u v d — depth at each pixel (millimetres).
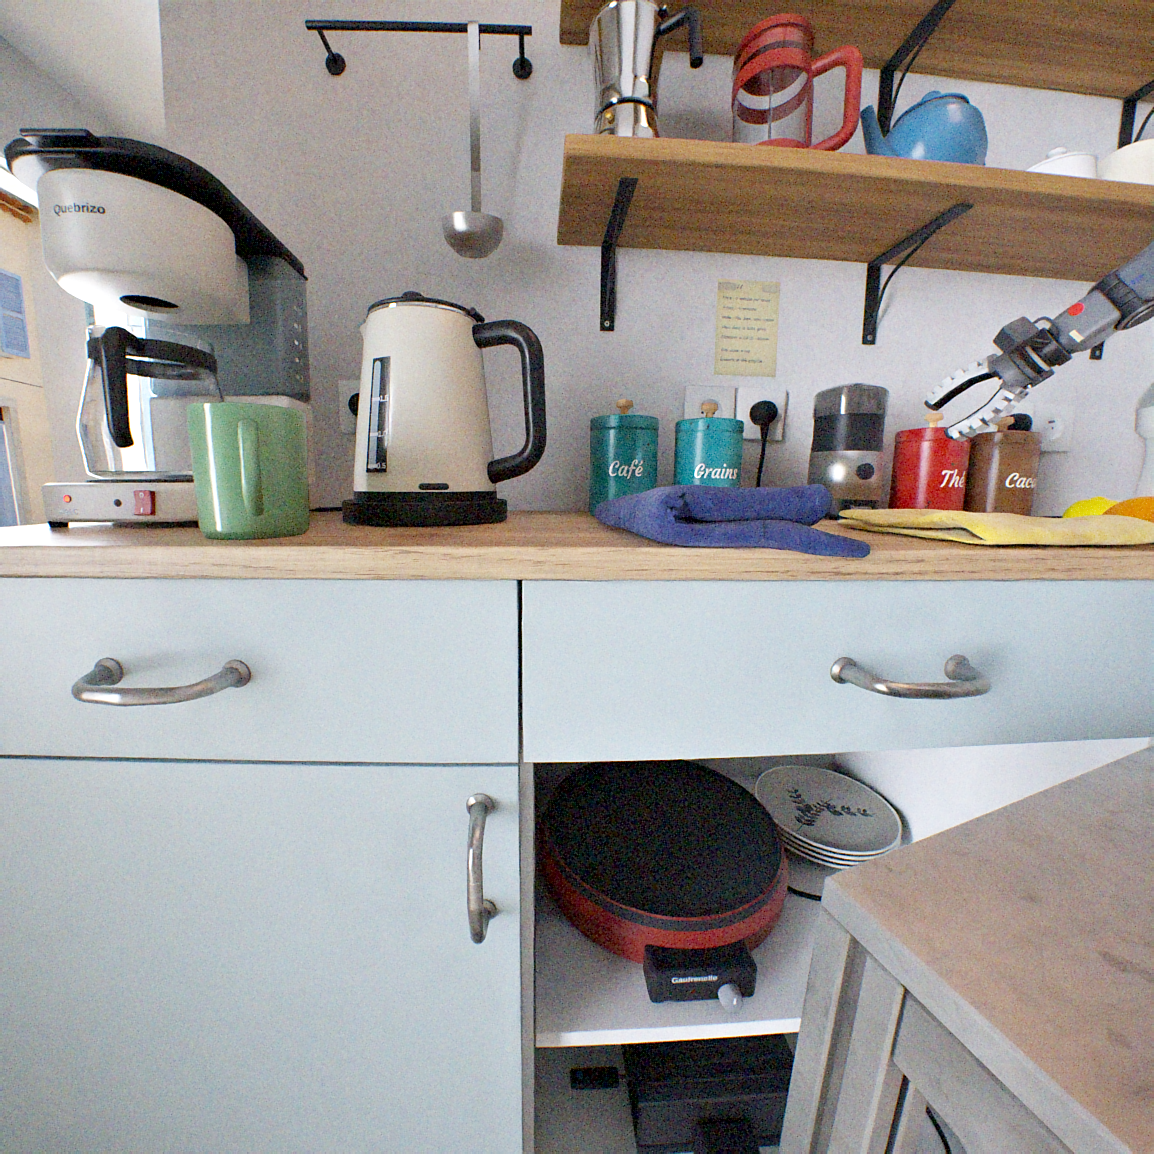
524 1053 409
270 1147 393
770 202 570
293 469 346
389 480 443
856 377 746
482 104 659
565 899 521
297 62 639
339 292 694
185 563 296
